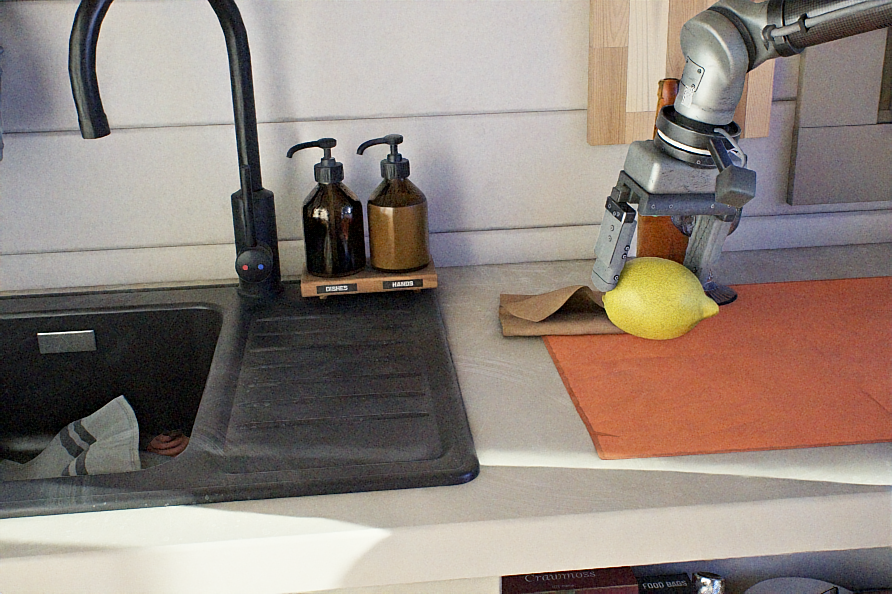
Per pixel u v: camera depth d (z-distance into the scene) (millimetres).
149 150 1194
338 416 889
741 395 911
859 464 795
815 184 1268
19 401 1162
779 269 1228
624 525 741
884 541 768
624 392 922
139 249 1235
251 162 1123
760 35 807
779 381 936
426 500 761
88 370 1160
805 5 779
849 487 764
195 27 1154
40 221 1210
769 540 758
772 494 757
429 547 731
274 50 1171
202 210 1224
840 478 777
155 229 1226
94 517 751
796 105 1246
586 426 862
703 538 751
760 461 803
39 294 1185
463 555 736
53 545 719
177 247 1238
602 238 915
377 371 975
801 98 1232
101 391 1168
